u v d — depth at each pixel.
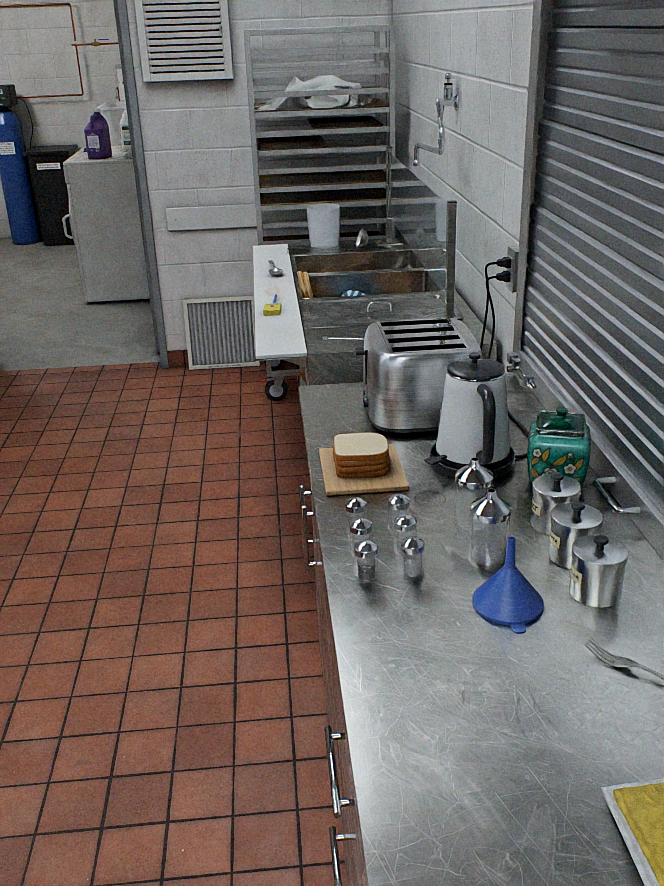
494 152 2.669
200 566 3.181
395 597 1.461
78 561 3.235
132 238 6.084
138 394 4.694
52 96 7.800
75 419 4.418
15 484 3.802
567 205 1.987
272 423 4.301
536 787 1.093
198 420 4.361
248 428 4.256
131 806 2.209
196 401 4.582
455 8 3.046
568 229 1.960
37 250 7.860
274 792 2.235
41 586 3.096
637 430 1.648
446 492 1.779
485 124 2.751
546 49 2.086
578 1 1.874
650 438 1.583
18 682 2.643
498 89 2.581
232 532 3.388
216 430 4.246
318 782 2.260
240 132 4.555
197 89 4.450
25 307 6.243
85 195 5.936
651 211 1.554
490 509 1.483
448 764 1.131
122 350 5.345
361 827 1.047
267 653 2.730
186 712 2.506
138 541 3.349
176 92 4.447
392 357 1.967
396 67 4.357
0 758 2.368
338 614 1.424
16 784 2.284
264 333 2.855
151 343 5.447
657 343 1.547
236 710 2.507
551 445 1.725
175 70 4.331
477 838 1.027
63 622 2.904
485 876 0.981
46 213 7.882
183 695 2.570
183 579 3.109
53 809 2.207
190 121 4.510
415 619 1.406
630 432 1.670
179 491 3.700
